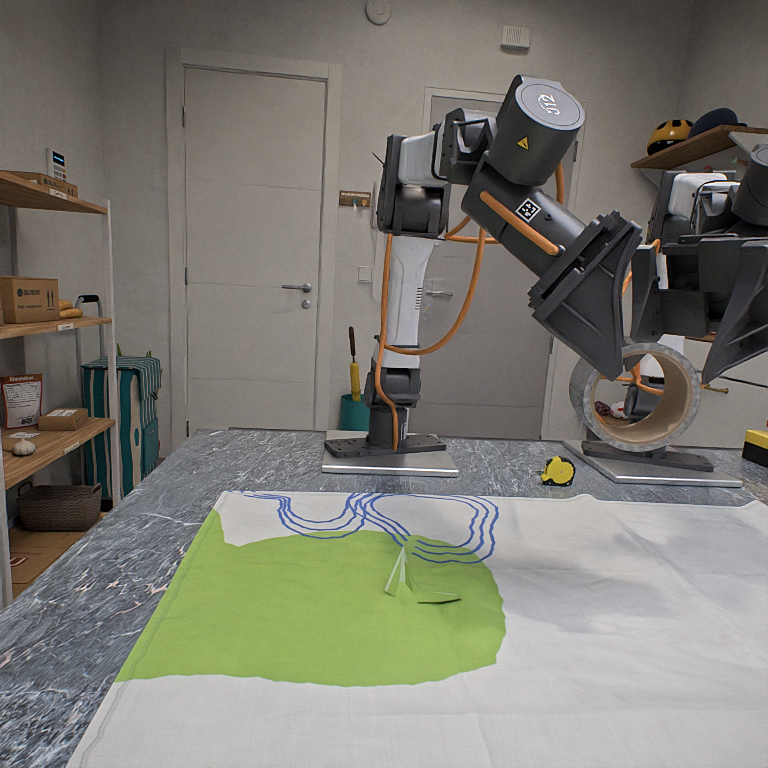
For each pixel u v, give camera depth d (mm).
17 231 1847
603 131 2754
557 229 440
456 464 857
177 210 2637
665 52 2707
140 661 375
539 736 331
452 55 2622
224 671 370
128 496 655
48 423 1791
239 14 2508
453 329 631
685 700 365
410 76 2623
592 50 2674
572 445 974
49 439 1689
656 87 2735
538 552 573
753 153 501
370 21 2562
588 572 537
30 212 1987
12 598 1386
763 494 807
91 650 384
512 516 663
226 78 2555
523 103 394
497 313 2890
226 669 372
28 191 1449
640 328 522
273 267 2741
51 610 427
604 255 404
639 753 324
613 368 434
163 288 2713
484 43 2624
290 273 2754
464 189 2750
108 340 1934
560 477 782
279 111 2603
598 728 339
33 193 1481
